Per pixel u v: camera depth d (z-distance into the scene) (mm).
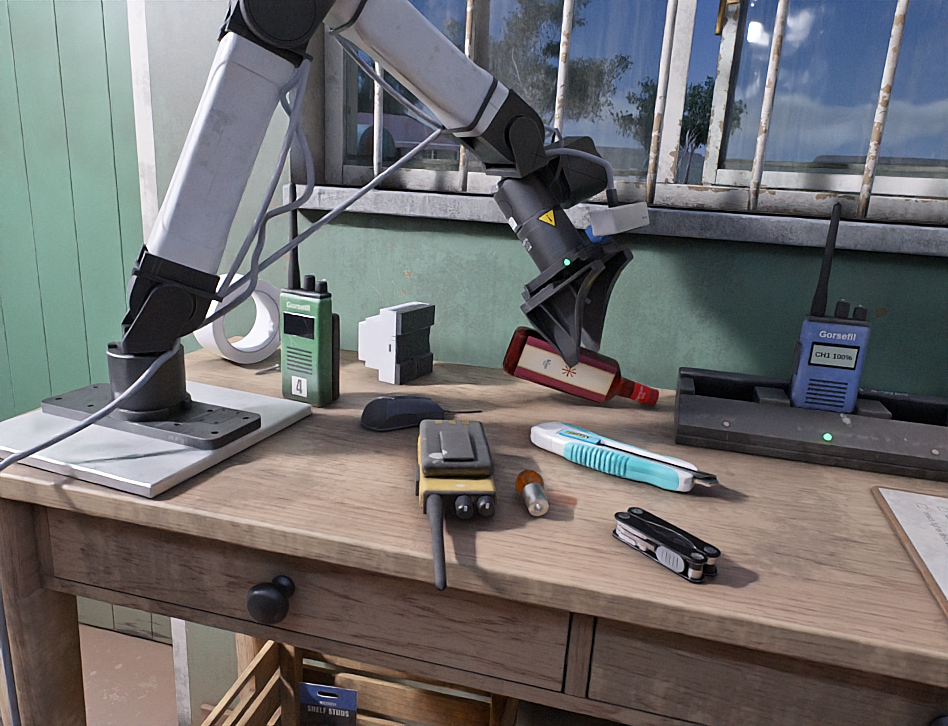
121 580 583
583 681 497
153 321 575
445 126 712
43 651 624
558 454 630
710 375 725
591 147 753
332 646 546
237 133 583
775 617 412
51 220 1282
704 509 543
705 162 1117
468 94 663
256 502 514
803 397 670
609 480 586
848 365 651
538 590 442
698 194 919
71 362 1352
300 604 541
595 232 669
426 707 944
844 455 635
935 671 391
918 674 393
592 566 455
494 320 927
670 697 480
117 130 1201
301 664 965
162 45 949
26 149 1257
